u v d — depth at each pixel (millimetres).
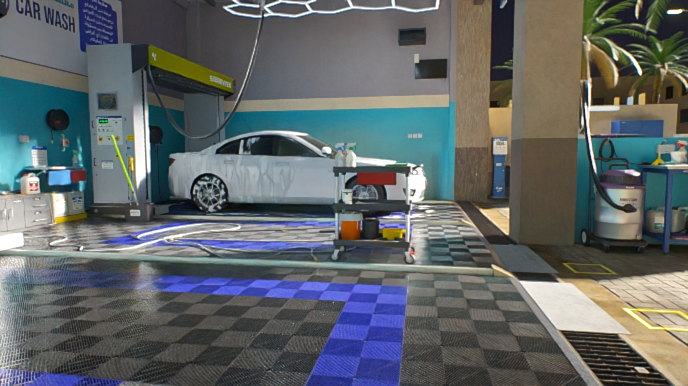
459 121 9671
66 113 6847
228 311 2755
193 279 3485
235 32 10535
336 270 3744
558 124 4749
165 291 3175
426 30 9736
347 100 10180
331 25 10106
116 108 6978
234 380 1914
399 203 4291
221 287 3262
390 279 3463
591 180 4946
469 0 9430
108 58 6855
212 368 2015
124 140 6921
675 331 2456
